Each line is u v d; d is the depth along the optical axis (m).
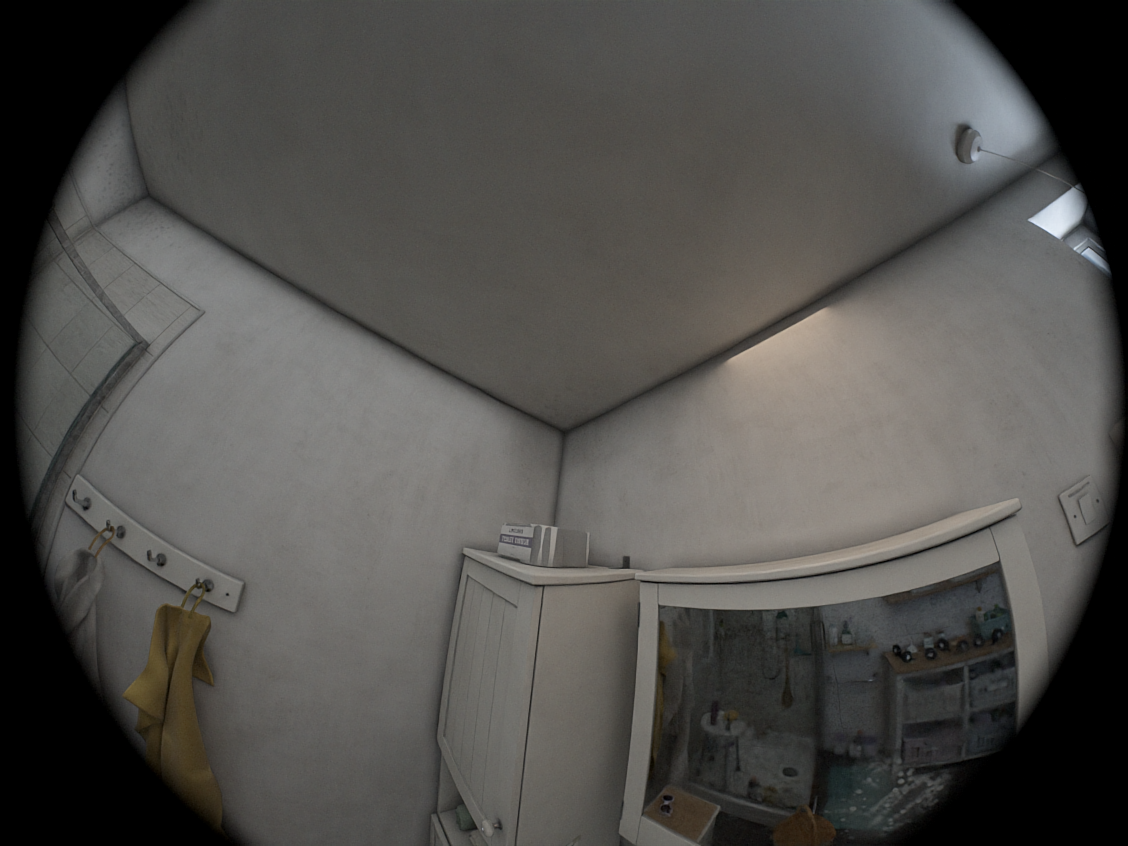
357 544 0.427
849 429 0.291
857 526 0.219
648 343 0.655
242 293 0.332
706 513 0.479
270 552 0.261
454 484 0.700
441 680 0.369
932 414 0.156
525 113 0.231
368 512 0.484
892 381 0.234
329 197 0.295
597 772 0.161
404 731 0.222
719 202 0.319
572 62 0.159
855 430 0.280
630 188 0.333
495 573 0.434
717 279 0.457
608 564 0.613
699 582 0.291
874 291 0.285
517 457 0.917
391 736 0.195
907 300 0.214
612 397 0.888
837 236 0.279
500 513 0.766
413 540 0.537
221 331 0.276
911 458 0.175
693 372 0.702
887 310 0.256
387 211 0.358
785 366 0.456
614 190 0.341
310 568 0.317
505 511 0.782
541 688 0.232
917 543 0.088
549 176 0.327
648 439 0.736
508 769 0.127
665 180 0.309
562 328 0.643
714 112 0.190
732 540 0.399
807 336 0.424
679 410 0.687
